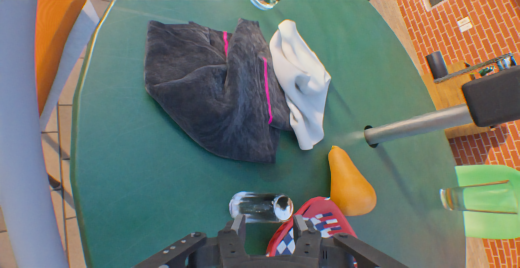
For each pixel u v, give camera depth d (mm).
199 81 254
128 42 267
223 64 296
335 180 372
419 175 611
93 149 220
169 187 250
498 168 1084
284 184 342
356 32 626
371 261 112
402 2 3419
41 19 416
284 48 406
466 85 360
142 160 242
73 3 460
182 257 124
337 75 508
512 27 2517
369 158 492
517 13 2454
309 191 367
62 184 750
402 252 470
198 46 298
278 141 351
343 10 618
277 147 347
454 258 603
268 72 352
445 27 3032
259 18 411
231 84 275
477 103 351
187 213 254
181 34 292
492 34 2671
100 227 207
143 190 235
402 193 534
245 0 403
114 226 213
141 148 245
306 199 358
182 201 254
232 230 154
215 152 281
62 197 742
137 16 282
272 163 319
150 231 229
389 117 600
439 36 3092
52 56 418
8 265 625
